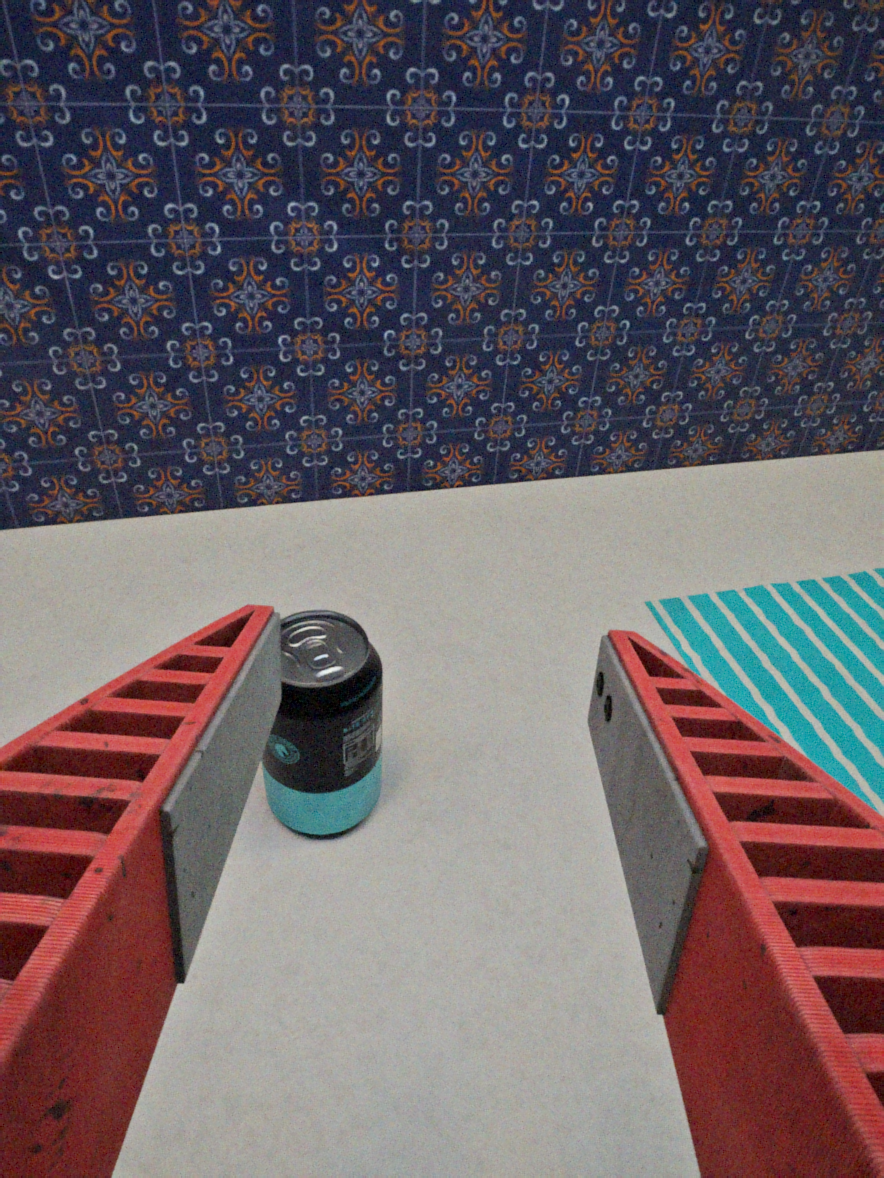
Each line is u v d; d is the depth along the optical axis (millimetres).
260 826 383
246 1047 305
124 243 463
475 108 464
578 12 445
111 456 544
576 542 582
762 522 617
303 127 448
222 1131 283
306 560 549
